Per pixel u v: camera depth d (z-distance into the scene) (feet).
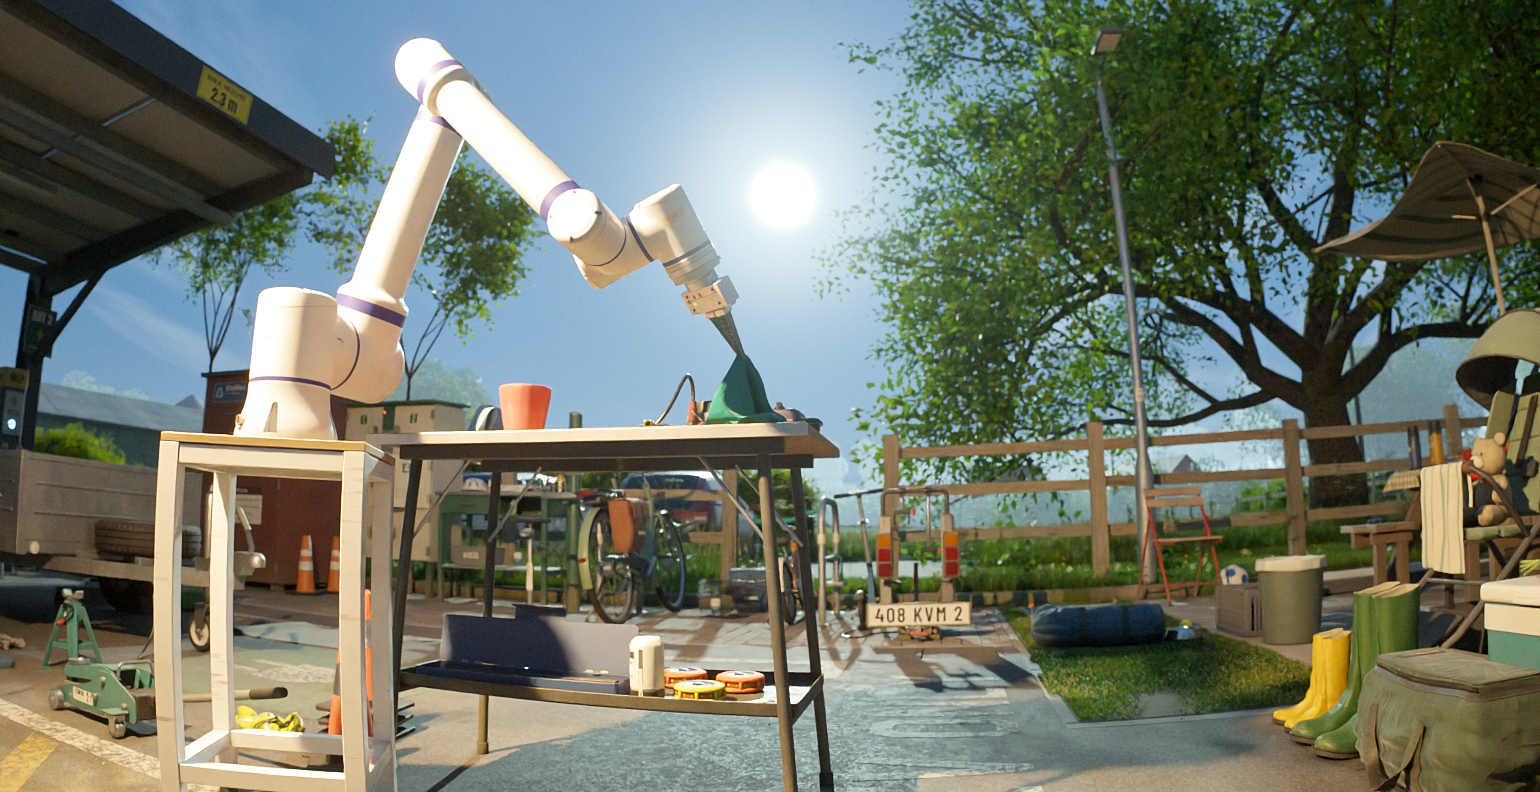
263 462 4.079
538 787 5.418
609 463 6.288
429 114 5.321
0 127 12.065
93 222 16.870
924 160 33.911
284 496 19.591
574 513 19.226
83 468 9.376
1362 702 4.531
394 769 4.771
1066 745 6.329
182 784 3.635
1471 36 16.513
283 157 15.555
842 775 5.880
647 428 4.921
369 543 20.684
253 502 19.580
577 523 19.225
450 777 5.472
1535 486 5.414
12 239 15.495
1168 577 20.119
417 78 4.881
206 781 3.656
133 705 5.181
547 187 4.574
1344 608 12.818
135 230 16.708
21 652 7.270
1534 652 3.813
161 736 3.623
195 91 12.302
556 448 5.194
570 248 4.495
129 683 5.659
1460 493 5.406
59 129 12.790
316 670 9.102
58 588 11.832
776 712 4.657
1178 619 13.744
